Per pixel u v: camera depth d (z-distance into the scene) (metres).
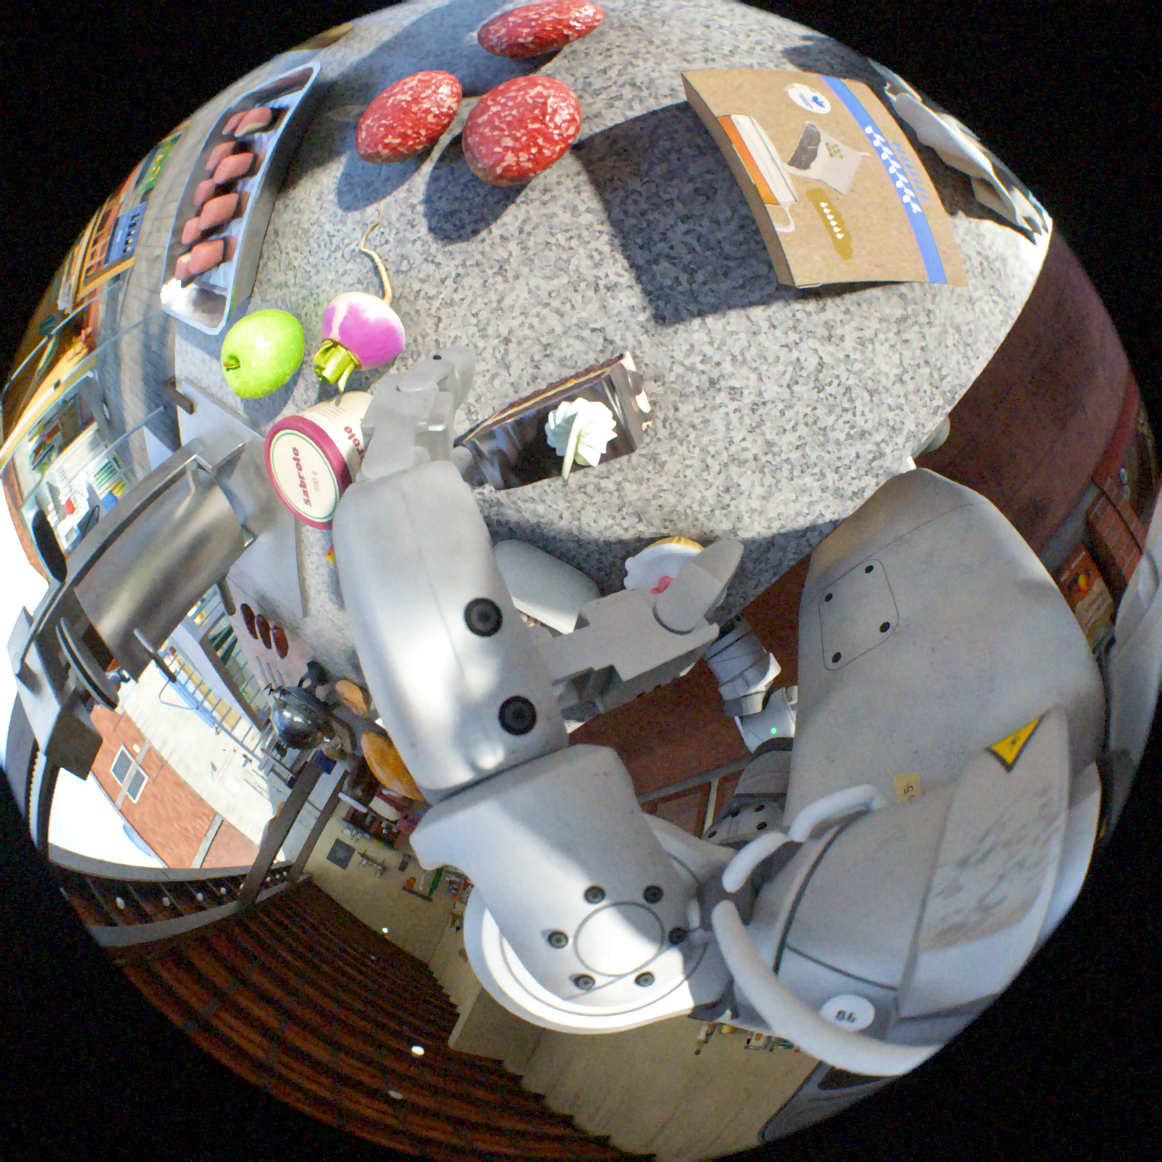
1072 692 0.062
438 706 0.077
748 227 0.148
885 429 0.193
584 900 0.058
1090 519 0.480
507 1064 1.783
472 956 0.055
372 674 0.080
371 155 0.125
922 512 0.206
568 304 0.209
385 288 0.218
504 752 0.078
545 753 0.083
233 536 0.358
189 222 0.136
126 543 0.233
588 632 0.113
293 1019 0.799
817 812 0.064
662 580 0.278
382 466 0.100
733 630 0.394
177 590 0.288
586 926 0.055
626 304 0.201
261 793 5.823
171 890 1.044
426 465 0.099
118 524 0.258
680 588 0.128
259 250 0.196
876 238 0.097
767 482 0.246
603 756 0.081
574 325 0.217
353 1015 1.492
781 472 0.238
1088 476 0.472
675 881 0.066
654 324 0.204
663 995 0.050
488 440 0.217
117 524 0.256
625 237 0.173
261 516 0.428
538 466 0.219
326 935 3.067
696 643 0.116
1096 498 0.434
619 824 0.070
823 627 0.236
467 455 0.202
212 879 1.779
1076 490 0.552
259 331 0.208
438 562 0.085
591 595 0.326
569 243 0.183
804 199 0.100
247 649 0.877
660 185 0.145
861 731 0.159
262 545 0.472
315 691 0.764
